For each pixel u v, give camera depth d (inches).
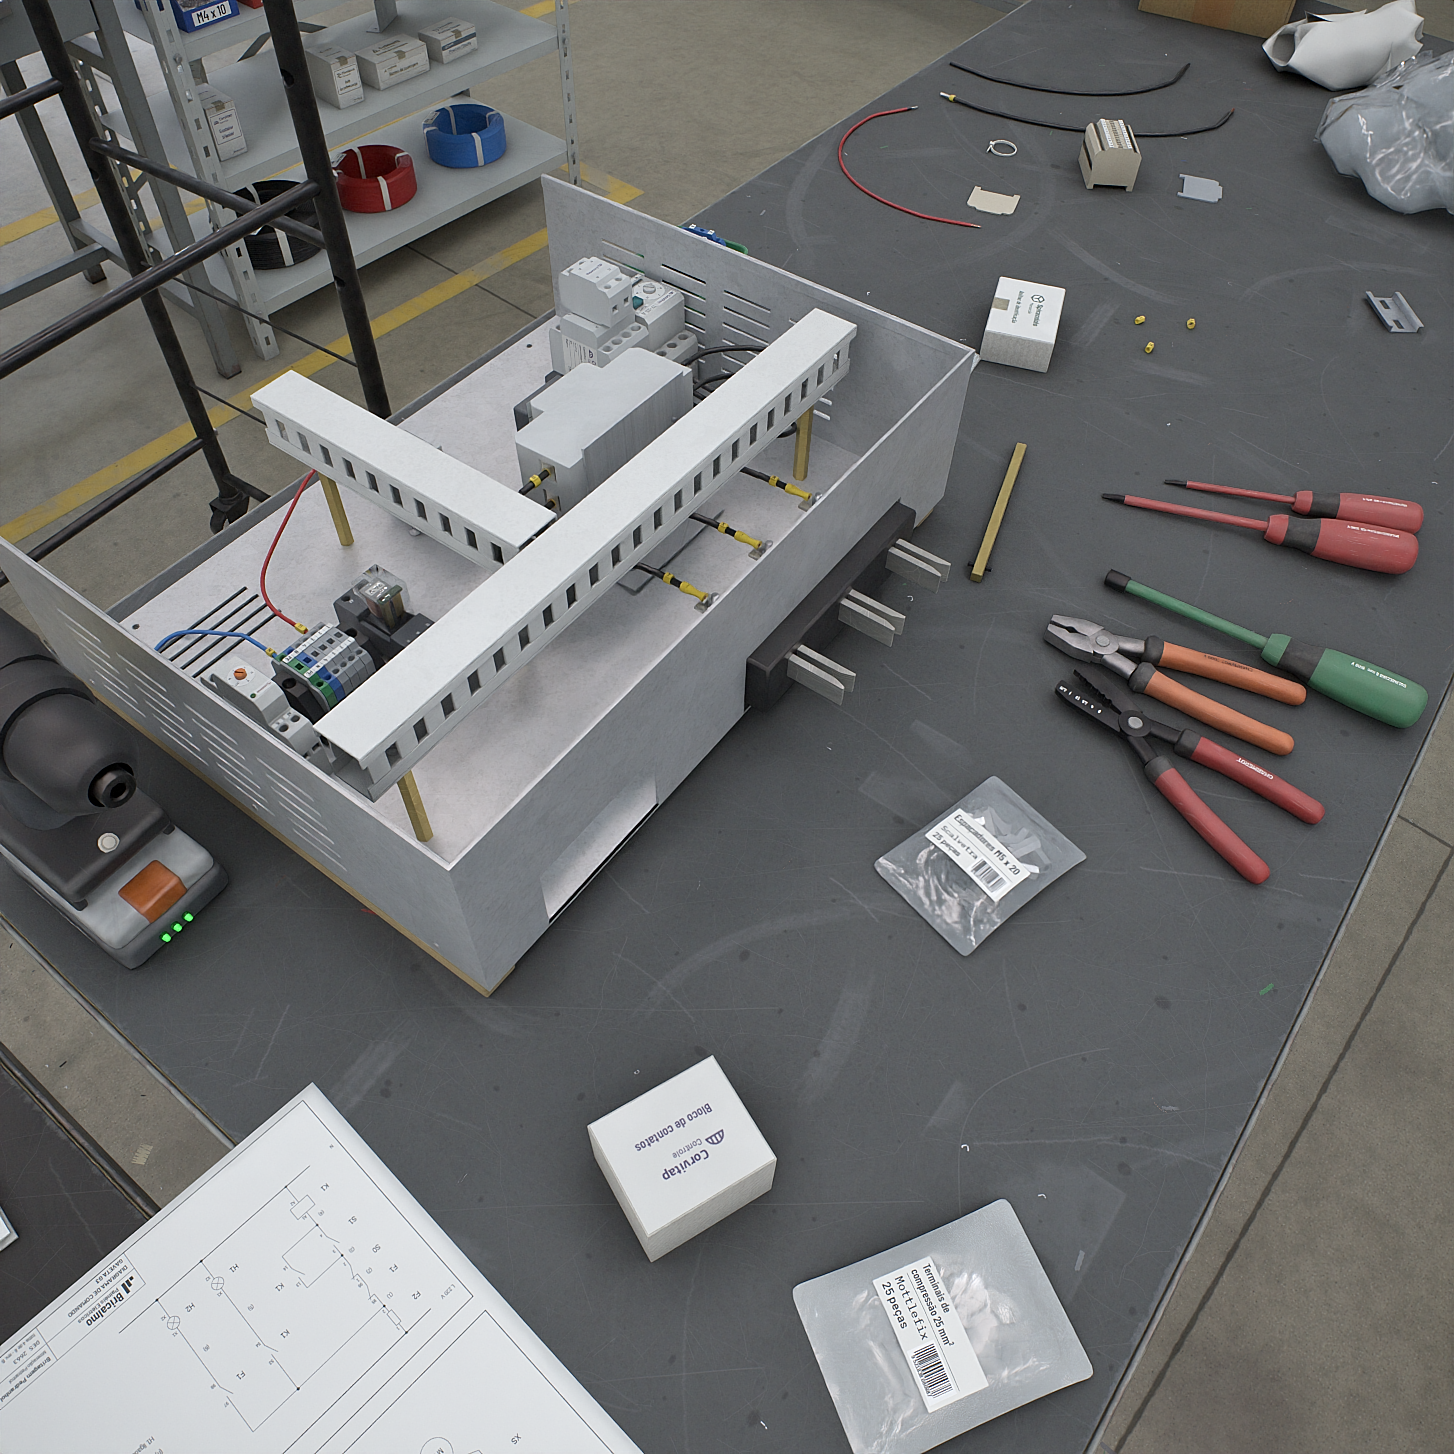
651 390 30.84
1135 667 30.92
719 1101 22.14
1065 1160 23.53
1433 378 40.17
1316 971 26.20
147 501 83.40
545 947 26.19
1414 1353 51.17
